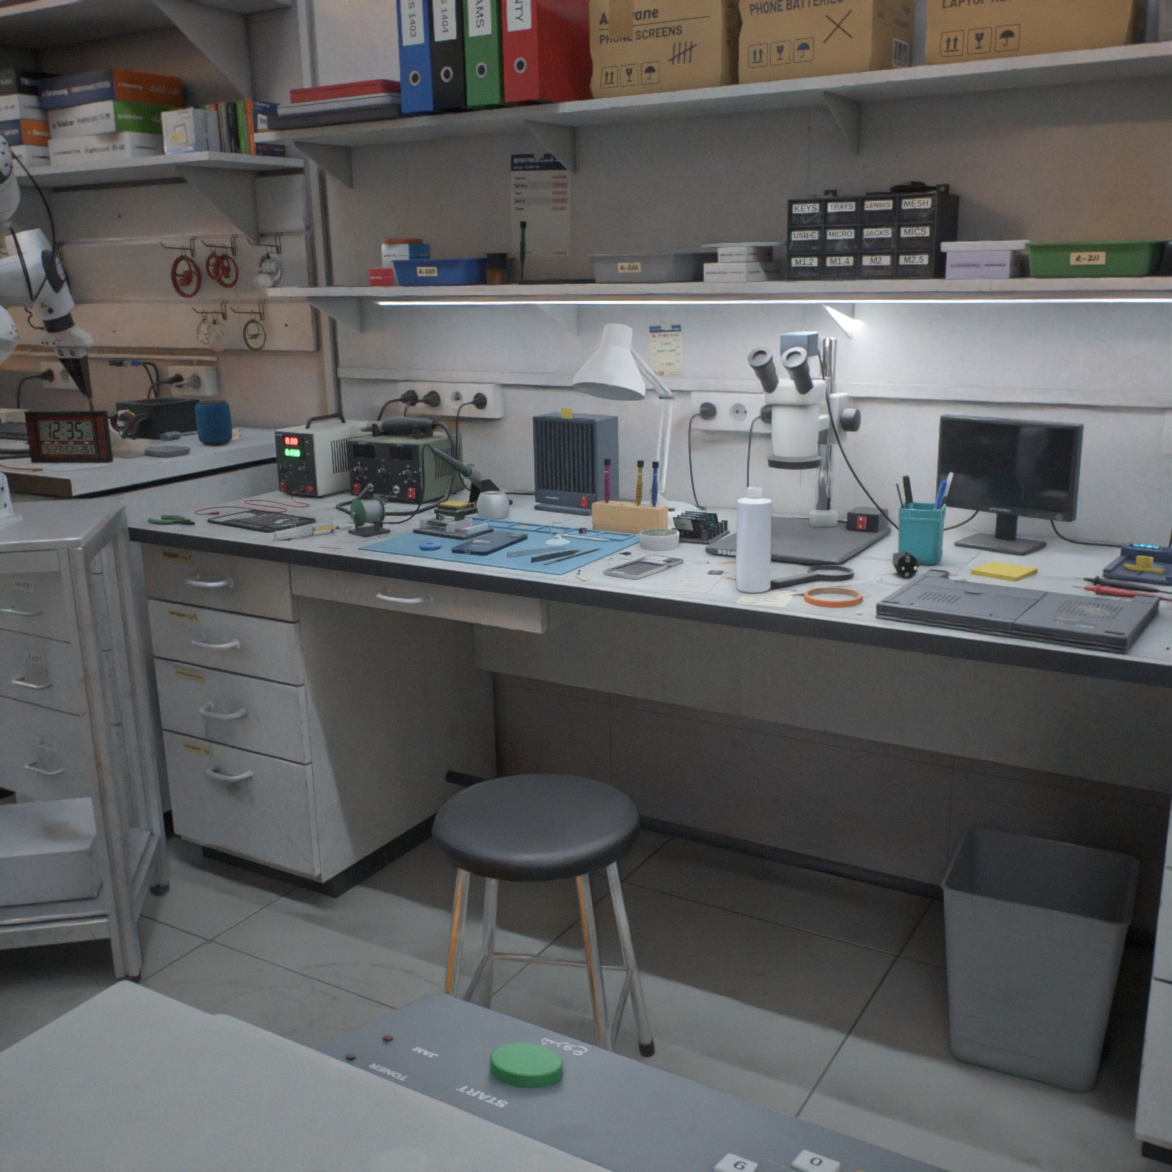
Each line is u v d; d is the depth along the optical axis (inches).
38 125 119.43
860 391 91.47
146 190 125.72
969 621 65.56
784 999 86.07
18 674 110.36
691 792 109.31
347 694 98.78
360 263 113.71
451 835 68.51
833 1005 85.26
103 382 137.23
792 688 97.28
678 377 99.30
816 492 89.59
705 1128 18.55
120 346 133.30
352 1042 20.29
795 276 88.48
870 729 94.64
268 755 97.92
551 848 66.48
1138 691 83.71
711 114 92.83
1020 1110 74.33
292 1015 85.40
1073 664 62.25
